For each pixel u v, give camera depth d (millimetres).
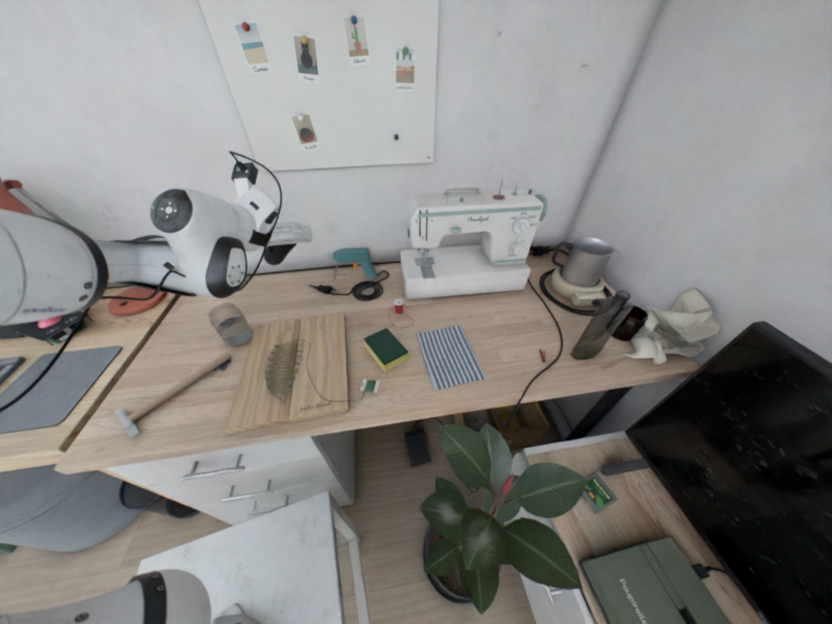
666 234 721
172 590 269
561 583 411
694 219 655
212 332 760
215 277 464
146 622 241
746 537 504
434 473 1164
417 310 817
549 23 665
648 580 535
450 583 795
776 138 510
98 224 806
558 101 777
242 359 689
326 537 584
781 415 440
